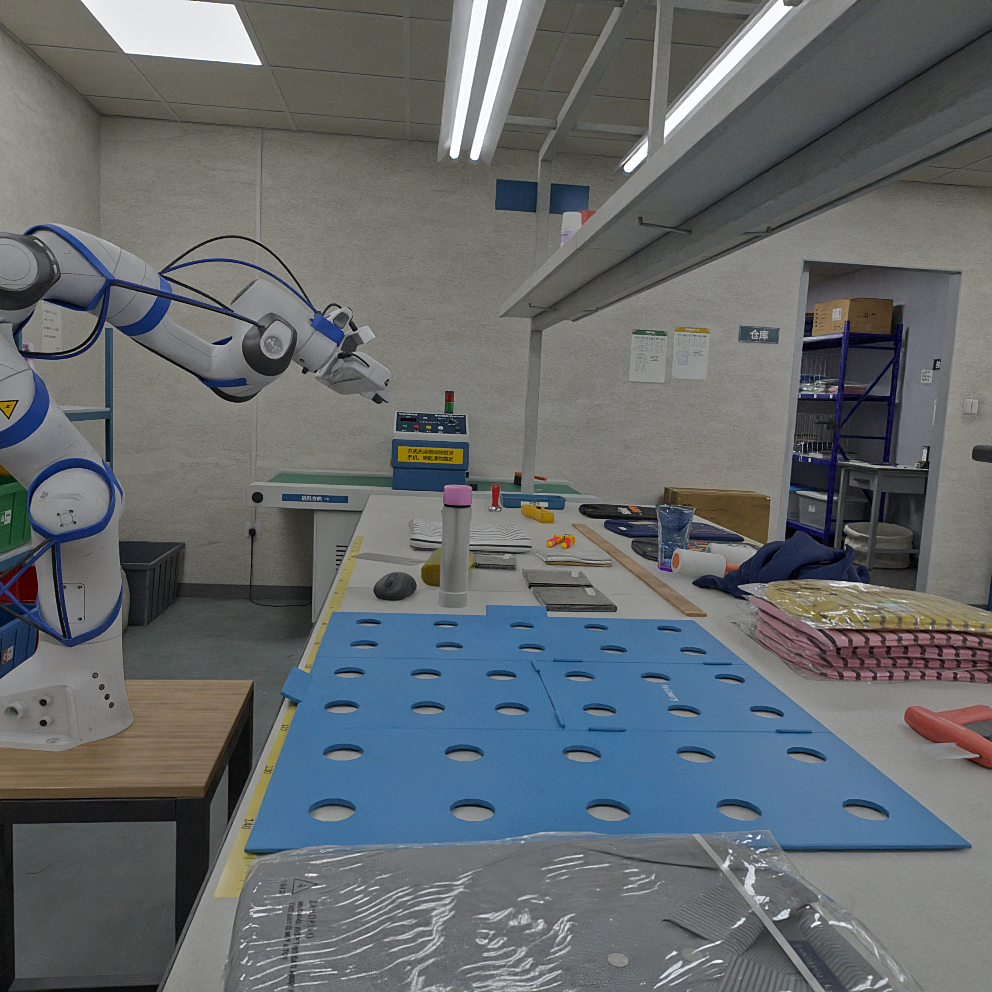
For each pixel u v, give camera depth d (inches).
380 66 138.90
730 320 190.33
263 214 177.65
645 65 132.94
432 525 85.66
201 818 42.79
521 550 75.68
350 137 177.52
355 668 41.76
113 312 49.31
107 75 149.37
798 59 25.29
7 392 44.10
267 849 25.08
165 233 176.17
